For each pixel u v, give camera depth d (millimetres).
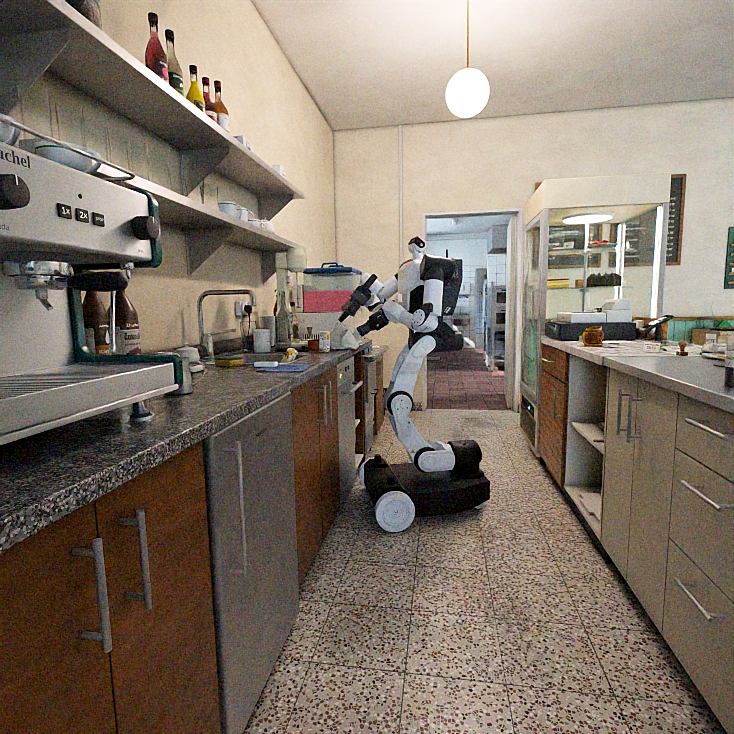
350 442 2649
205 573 1017
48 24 1106
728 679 1090
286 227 3344
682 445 1303
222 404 1070
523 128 4443
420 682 1388
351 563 2039
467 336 12017
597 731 1219
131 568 774
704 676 1190
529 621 1646
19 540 513
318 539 1949
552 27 3029
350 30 3021
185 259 2032
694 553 1239
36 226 666
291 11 2816
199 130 1778
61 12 1063
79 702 664
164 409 1028
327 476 2098
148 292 1777
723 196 4241
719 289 4345
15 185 600
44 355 917
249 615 1221
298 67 3474
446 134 4564
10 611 557
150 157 1786
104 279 740
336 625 1644
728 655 1091
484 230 11315
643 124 4272
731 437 1052
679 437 1319
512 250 4796
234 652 1133
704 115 4184
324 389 1877
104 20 1541
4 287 833
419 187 4671
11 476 625
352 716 1278
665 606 1398
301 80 3674
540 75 3664
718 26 3052
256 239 2376
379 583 1888
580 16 2918
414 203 4699
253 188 2653
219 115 2045
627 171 4344
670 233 4343
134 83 1401
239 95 2565
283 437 1478
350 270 3169
